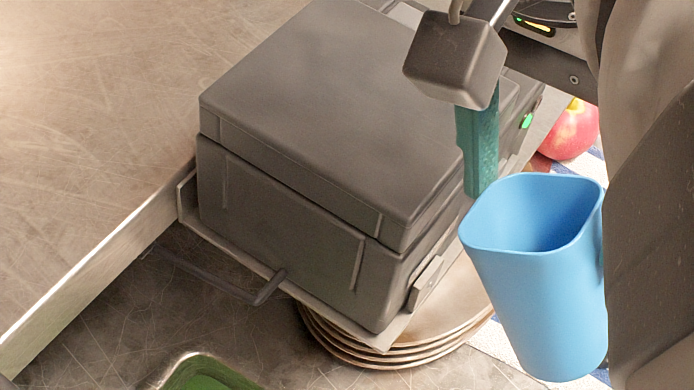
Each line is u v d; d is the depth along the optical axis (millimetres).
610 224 103
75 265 506
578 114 847
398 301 525
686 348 82
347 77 505
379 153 471
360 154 469
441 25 263
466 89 257
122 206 536
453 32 261
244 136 483
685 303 79
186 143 572
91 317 734
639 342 89
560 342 416
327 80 502
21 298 487
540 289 395
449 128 488
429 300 726
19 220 521
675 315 81
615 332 97
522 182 440
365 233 479
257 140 478
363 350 695
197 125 583
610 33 103
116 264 542
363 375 727
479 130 403
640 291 91
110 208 534
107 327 730
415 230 463
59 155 556
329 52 517
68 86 594
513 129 561
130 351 718
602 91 109
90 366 705
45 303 490
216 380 673
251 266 567
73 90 592
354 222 474
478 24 258
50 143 561
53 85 594
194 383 669
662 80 94
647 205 92
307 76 502
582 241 383
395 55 521
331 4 545
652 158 92
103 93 593
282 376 719
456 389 727
